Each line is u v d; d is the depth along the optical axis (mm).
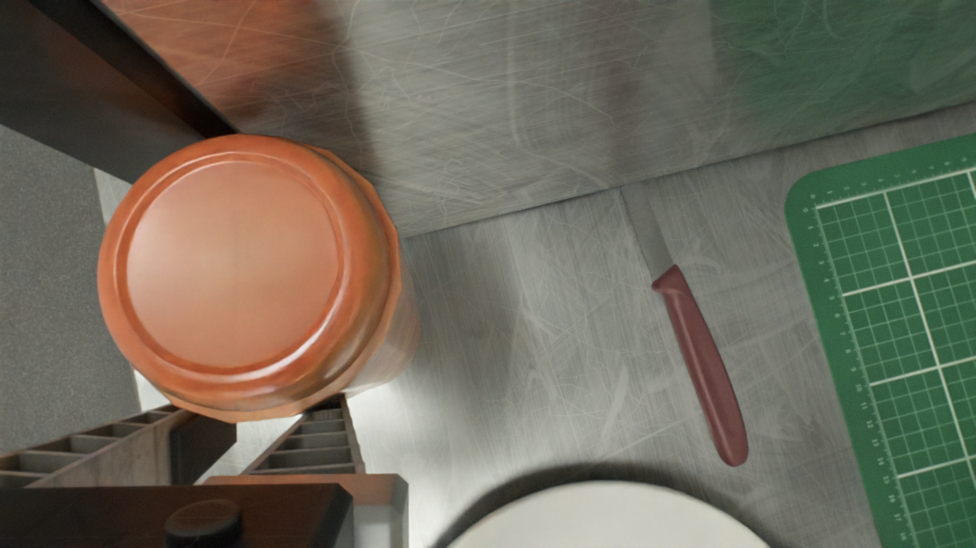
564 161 225
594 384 309
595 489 282
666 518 285
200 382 109
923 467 307
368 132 148
